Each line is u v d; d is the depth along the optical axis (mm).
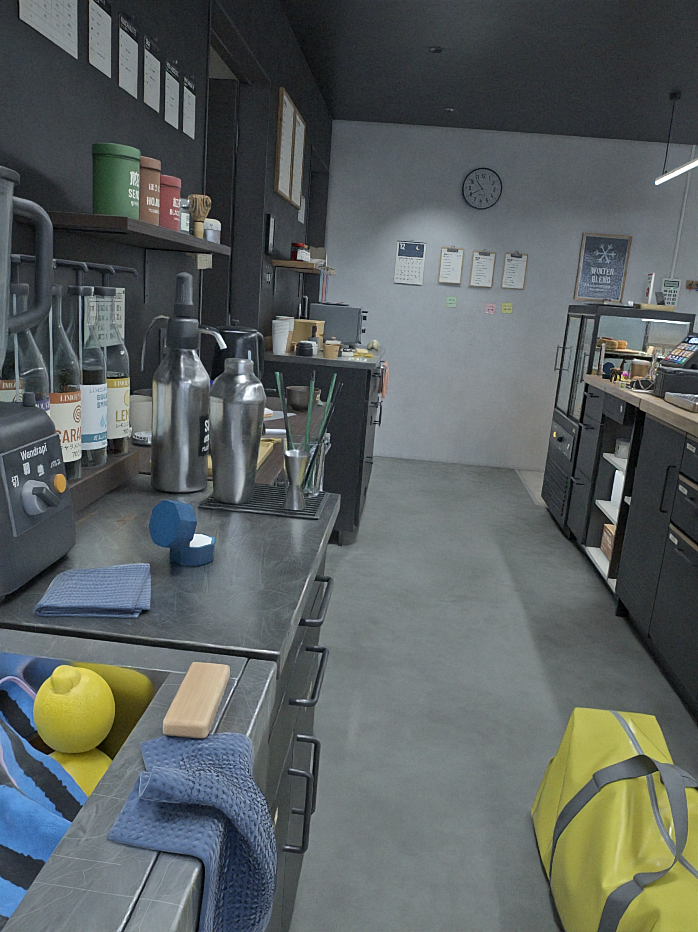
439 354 5336
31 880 496
